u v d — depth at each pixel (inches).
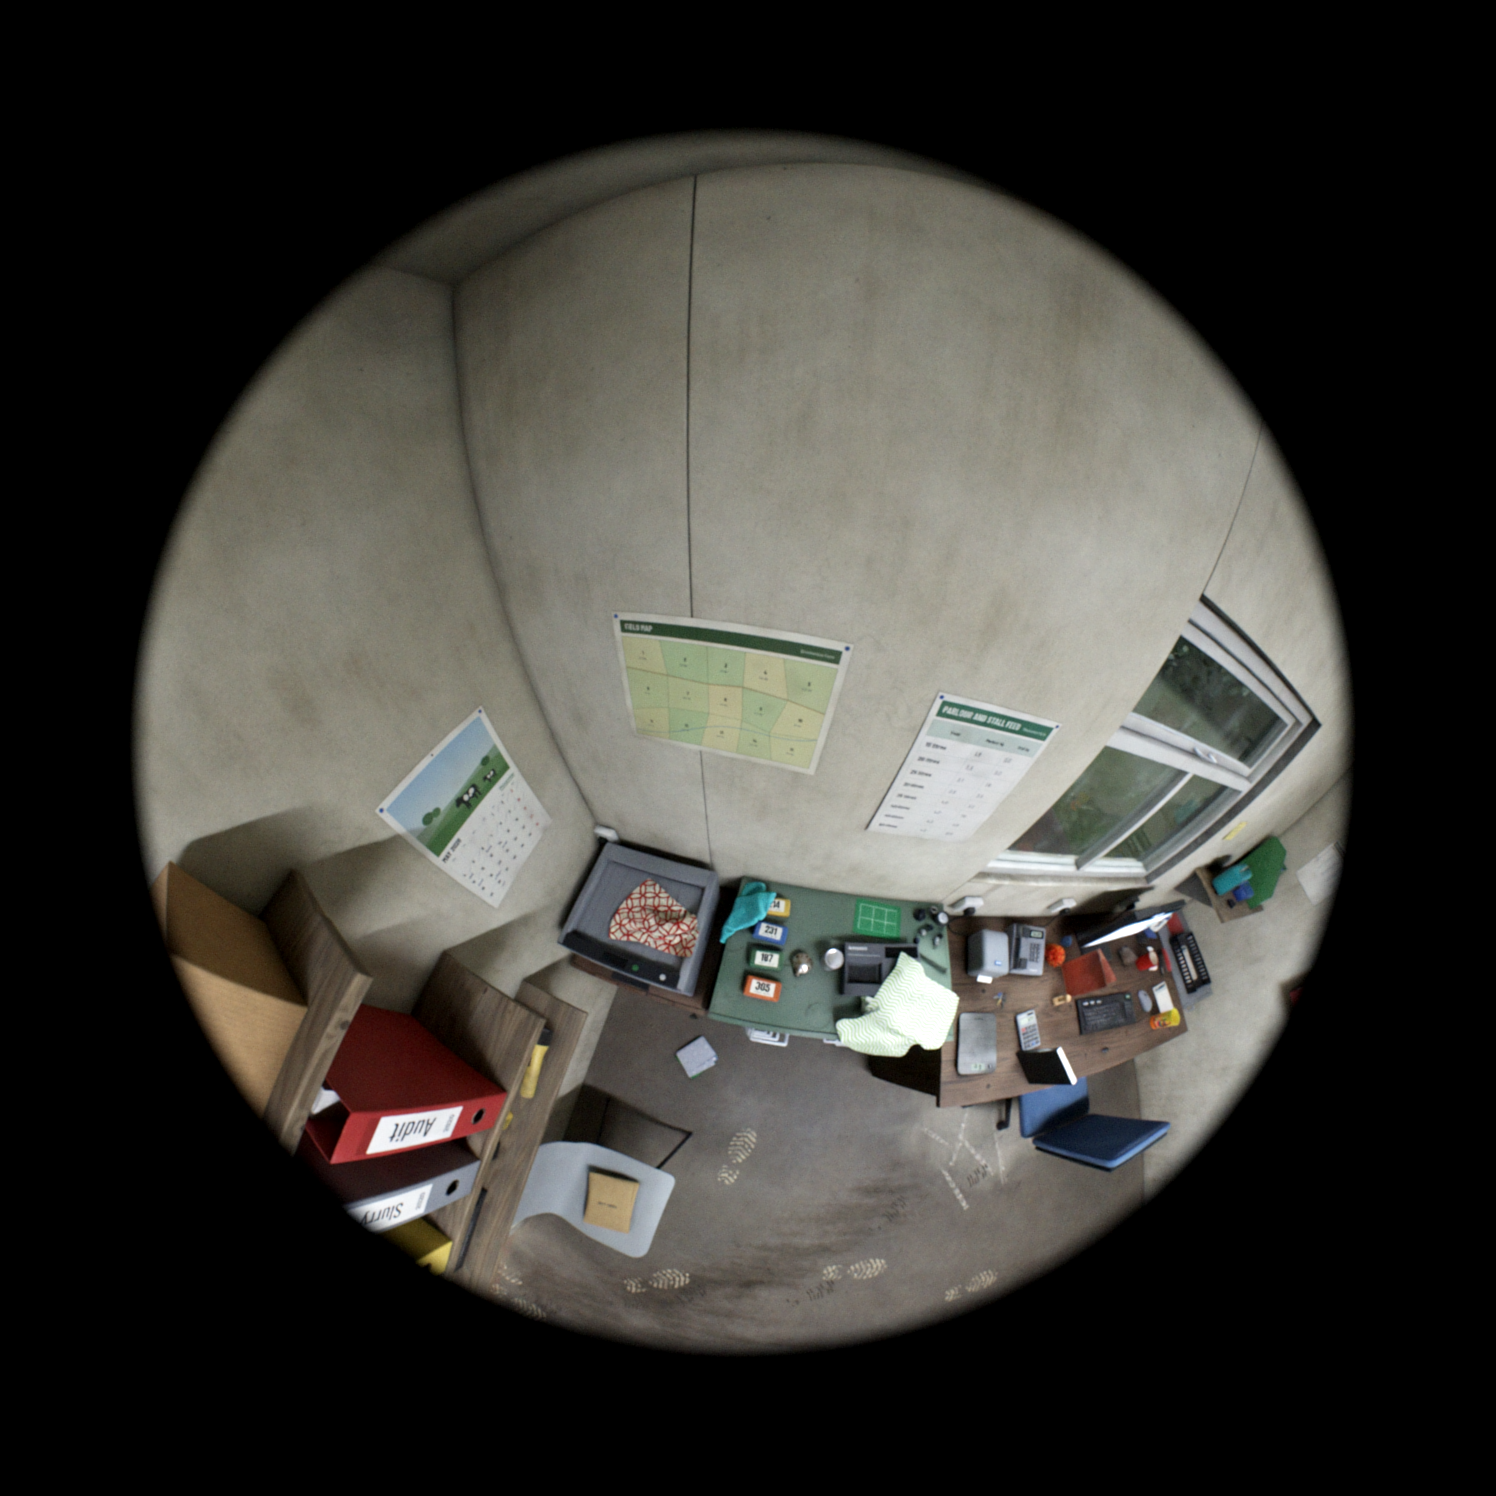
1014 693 16.63
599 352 8.46
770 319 7.01
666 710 24.49
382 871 12.40
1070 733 16.90
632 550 16.49
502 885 24.20
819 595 16.32
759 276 5.41
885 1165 25.29
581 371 9.18
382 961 11.02
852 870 35.54
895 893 38.08
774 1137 31.94
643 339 8.05
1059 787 20.27
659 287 5.95
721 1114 35.38
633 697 24.28
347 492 6.29
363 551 8.63
